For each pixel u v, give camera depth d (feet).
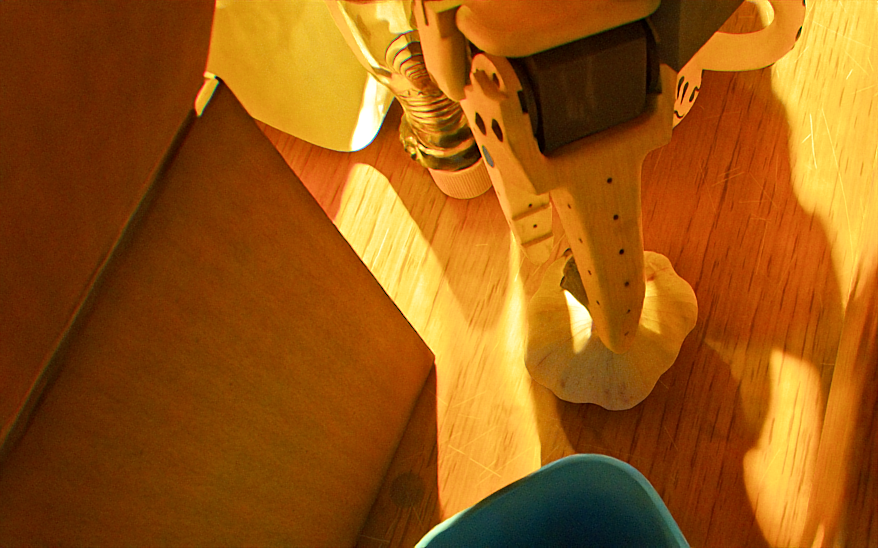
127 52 0.292
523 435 0.936
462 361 0.963
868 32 1.098
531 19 0.543
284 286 0.622
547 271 0.874
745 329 0.972
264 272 0.593
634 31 0.587
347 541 0.867
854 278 0.952
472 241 1.010
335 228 0.670
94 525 0.502
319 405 0.726
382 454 0.888
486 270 0.998
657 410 0.943
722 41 0.973
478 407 0.946
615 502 0.670
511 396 0.950
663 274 0.861
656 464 0.925
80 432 0.470
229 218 0.539
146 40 0.309
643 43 0.593
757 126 1.056
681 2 0.567
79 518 0.489
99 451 0.489
